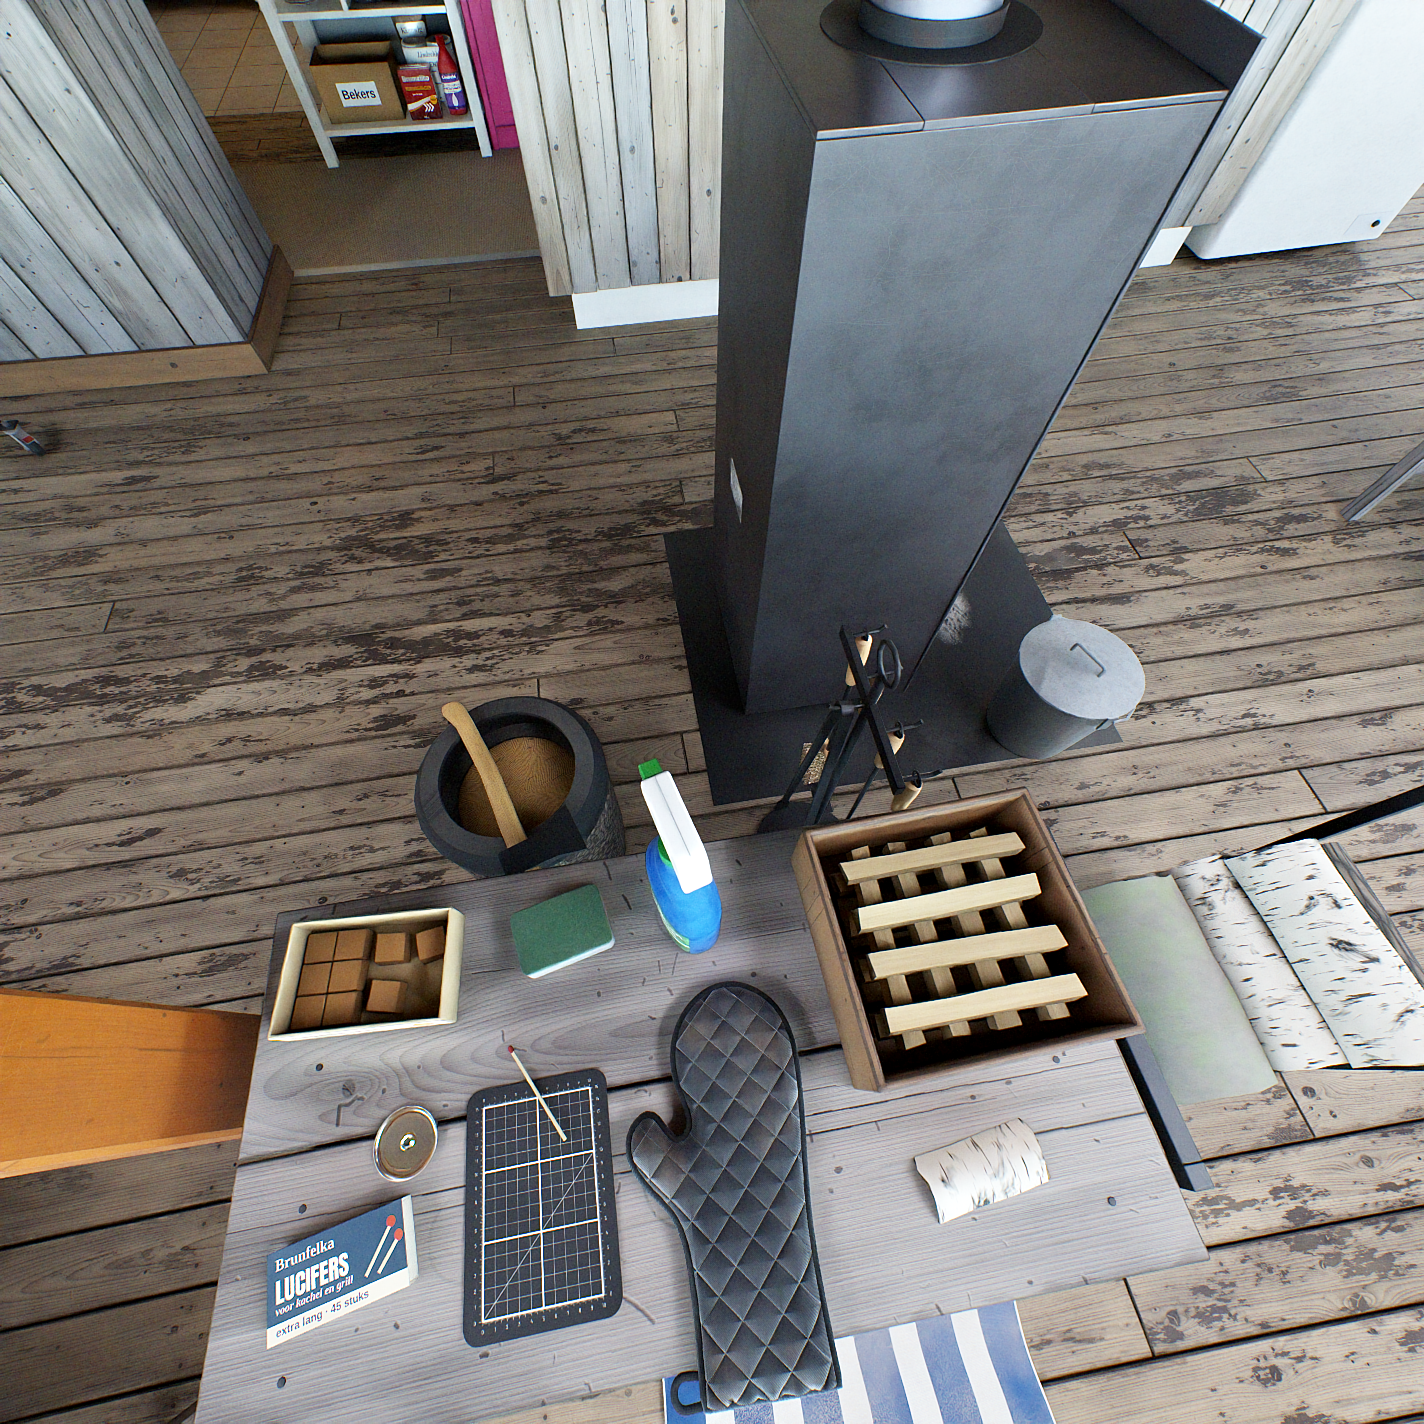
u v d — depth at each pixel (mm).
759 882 713
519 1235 564
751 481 1156
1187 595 1886
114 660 1804
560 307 2637
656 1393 1081
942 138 648
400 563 1972
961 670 1763
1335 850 896
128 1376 1101
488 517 2064
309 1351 533
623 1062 629
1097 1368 1095
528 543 2009
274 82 3729
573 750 1146
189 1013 661
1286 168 2430
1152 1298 1135
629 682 1756
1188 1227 567
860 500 1060
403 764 1642
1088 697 1393
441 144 3352
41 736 1690
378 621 1864
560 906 670
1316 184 2499
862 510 1081
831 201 678
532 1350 531
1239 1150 1237
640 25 1808
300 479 2154
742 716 1699
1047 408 960
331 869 1511
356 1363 529
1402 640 1802
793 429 917
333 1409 516
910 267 750
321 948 662
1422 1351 1105
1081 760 1632
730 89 918
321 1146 624
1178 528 2014
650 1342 532
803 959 673
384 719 1706
